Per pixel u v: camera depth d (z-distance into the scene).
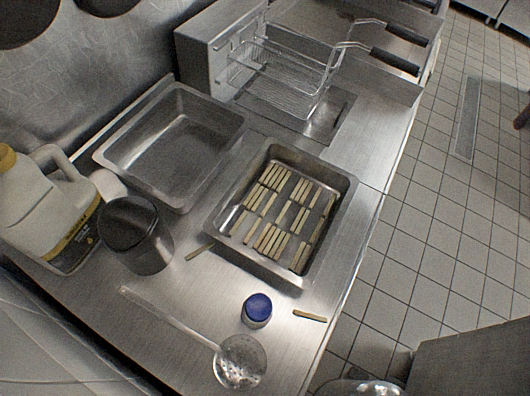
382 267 1.644
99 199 0.610
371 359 1.389
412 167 2.044
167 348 0.572
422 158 2.098
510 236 1.816
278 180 0.787
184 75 0.911
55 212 0.497
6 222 0.429
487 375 0.801
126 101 0.807
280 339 0.599
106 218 0.526
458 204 1.915
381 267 1.645
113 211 0.533
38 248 0.497
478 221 1.856
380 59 0.660
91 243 0.632
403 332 1.465
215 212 0.665
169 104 0.829
